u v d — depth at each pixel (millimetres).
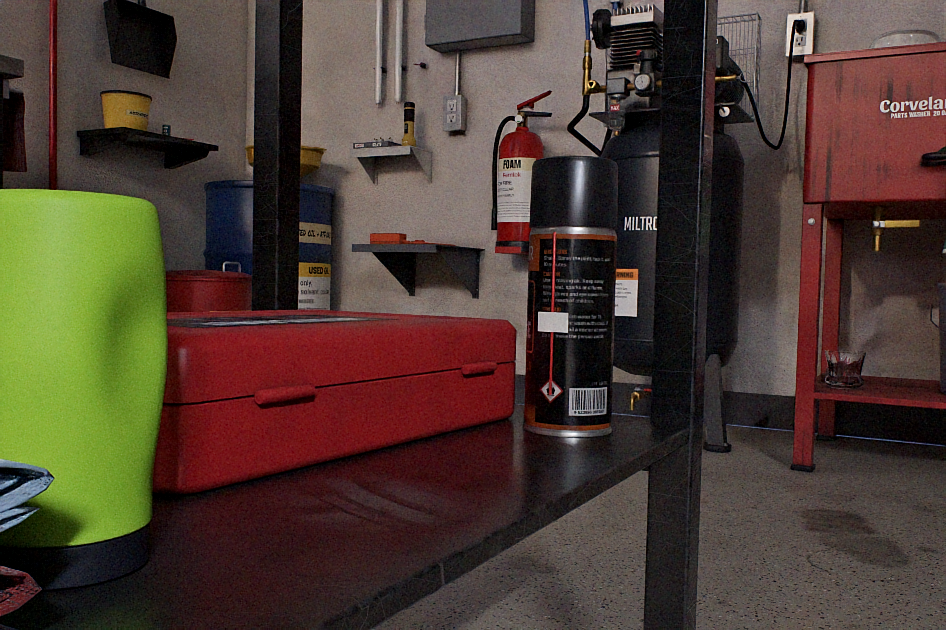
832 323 2347
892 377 2315
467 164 2991
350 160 3224
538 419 630
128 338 314
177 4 3129
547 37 2838
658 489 690
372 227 3185
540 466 520
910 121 1828
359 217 3211
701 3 664
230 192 2992
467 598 1123
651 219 2160
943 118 1799
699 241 671
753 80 2325
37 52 2658
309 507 415
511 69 2903
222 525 382
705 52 665
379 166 3163
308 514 403
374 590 307
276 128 865
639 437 627
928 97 1811
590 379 621
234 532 372
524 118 2766
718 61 2037
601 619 1063
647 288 2169
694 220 671
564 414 620
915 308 2350
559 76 2822
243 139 3450
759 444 2277
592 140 2774
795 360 2499
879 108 1856
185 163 3081
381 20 3089
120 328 308
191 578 314
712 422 2173
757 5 2524
